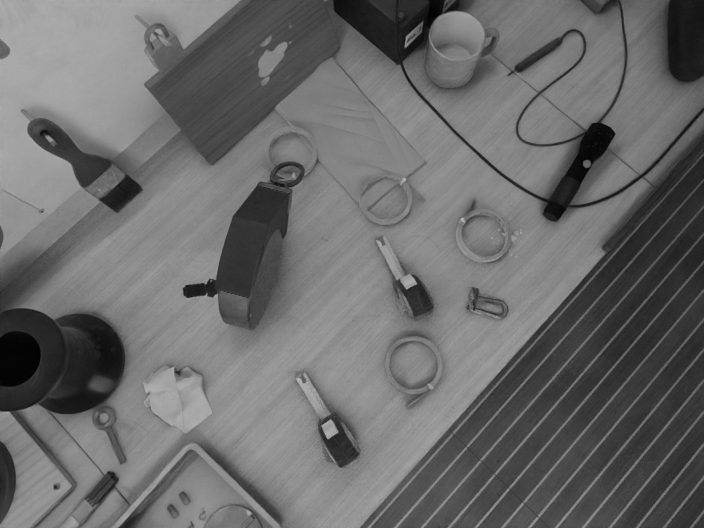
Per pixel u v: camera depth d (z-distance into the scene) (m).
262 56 0.784
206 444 0.752
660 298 1.673
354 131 0.853
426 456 1.578
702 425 1.588
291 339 0.783
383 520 1.541
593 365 1.630
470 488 1.557
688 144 0.843
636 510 1.539
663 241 1.713
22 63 0.548
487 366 0.771
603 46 0.883
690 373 1.621
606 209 0.821
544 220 0.819
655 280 1.686
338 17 0.901
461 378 0.768
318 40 0.840
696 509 1.537
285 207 0.731
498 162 0.840
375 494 0.735
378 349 0.779
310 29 0.817
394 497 1.554
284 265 0.808
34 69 0.563
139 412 0.763
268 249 0.705
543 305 0.790
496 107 0.861
